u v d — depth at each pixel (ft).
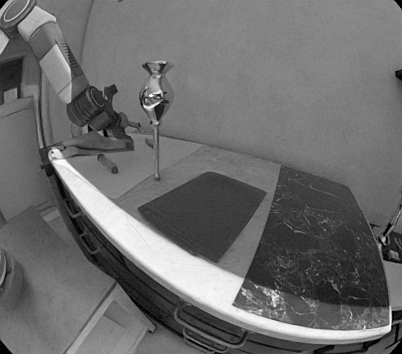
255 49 1.316
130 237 0.617
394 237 0.765
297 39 1.032
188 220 0.726
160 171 1.221
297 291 0.403
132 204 0.824
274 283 0.450
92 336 0.944
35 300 0.440
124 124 1.054
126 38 2.081
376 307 0.173
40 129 4.899
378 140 0.914
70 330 0.412
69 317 0.500
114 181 1.019
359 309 0.224
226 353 1.127
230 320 0.369
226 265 0.539
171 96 0.830
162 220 0.707
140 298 1.459
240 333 0.556
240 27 1.263
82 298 0.686
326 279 0.417
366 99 0.867
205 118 1.953
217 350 0.651
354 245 0.543
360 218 0.743
